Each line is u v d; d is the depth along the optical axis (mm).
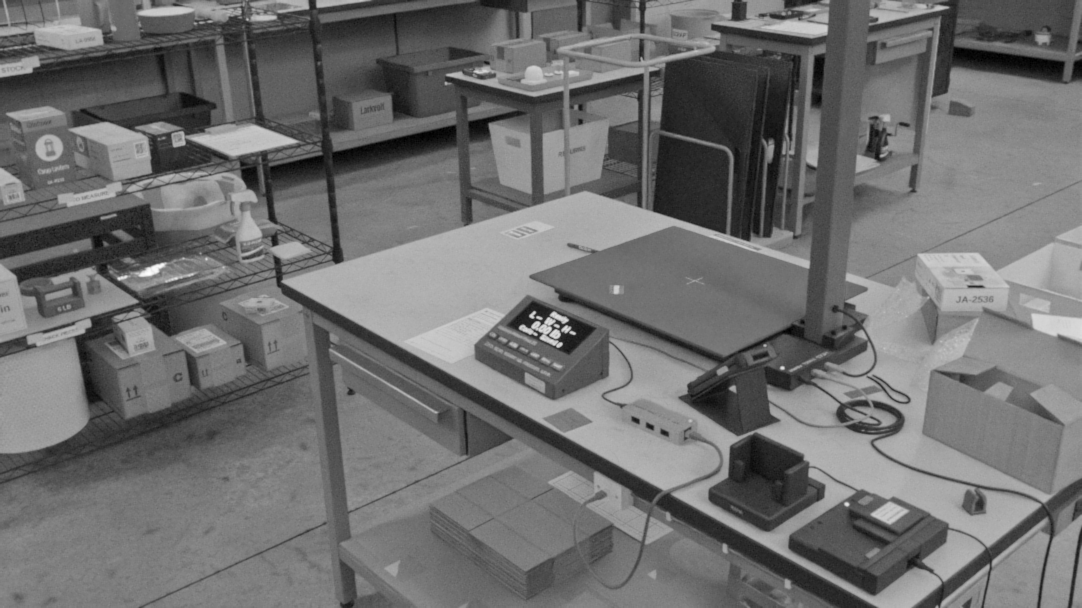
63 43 2920
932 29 5316
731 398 1877
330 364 2487
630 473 1681
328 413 2523
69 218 3542
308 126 6071
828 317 1970
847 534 1477
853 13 1762
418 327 2181
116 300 3211
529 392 1923
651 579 2500
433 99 6460
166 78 5952
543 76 4944
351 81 6779
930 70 5394
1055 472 1584
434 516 2653
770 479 1602
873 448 1729
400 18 6880
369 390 2308
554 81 4739
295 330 3605
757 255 2338
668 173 4973
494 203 5077
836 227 1904
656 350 2061
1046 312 3752
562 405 1877
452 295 2325
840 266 1948
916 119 5512
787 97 4688
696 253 2356
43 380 3113
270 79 6422
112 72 5818
